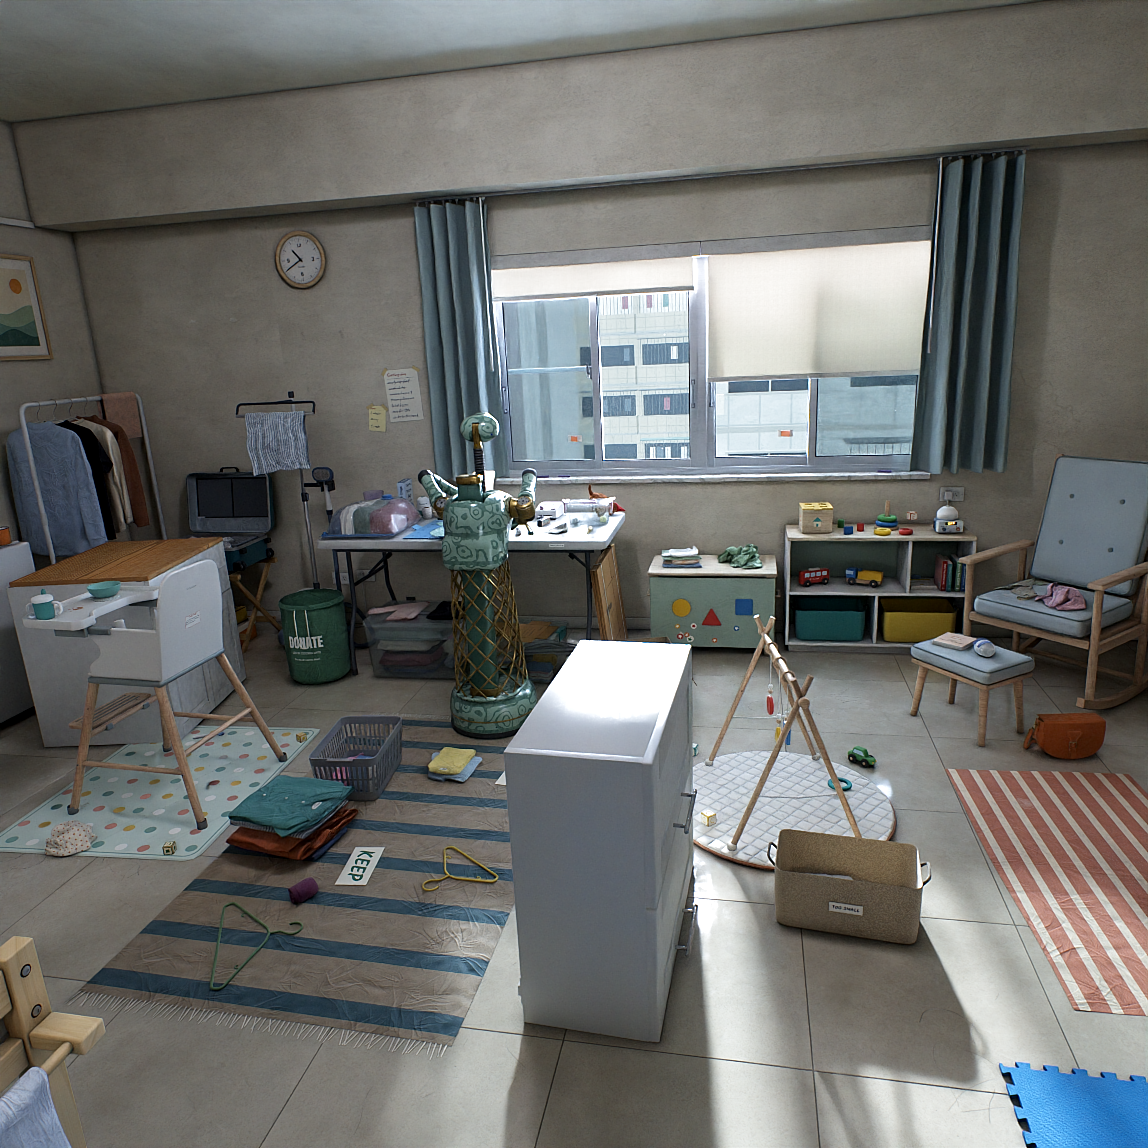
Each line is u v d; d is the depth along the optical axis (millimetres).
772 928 2450
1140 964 2242
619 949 2019
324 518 5256
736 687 4140
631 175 4147
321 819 2923
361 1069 2035
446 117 4190
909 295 4284
